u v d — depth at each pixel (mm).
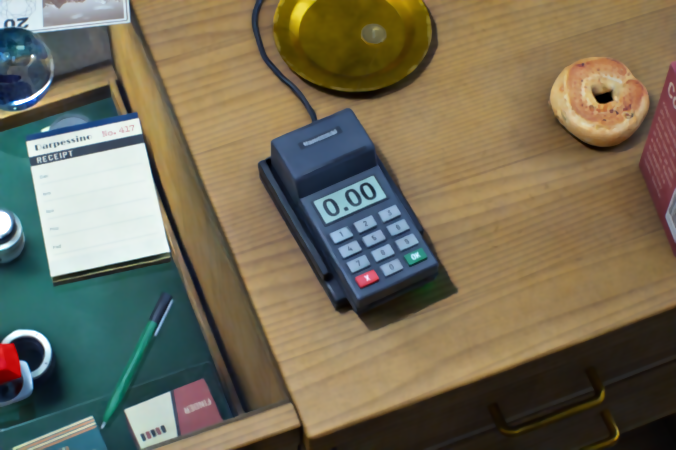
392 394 1367
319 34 1547
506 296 1415
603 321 1404
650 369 1589
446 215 1455
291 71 1531
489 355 1386
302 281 1419
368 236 1383
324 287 1401
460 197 1464
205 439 1344
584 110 1476
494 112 1511
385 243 1384
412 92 1521
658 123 1407
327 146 1408
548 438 1635
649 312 1409
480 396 1463
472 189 1469
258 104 1511
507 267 1429
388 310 1407
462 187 1470
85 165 1464
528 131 1501
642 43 1555
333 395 1366
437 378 1375
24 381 1358
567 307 1410
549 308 1410
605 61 1508
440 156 1486
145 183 1456
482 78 1530
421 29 1541
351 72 1525
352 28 1551
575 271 1428
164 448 1339
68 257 1417
